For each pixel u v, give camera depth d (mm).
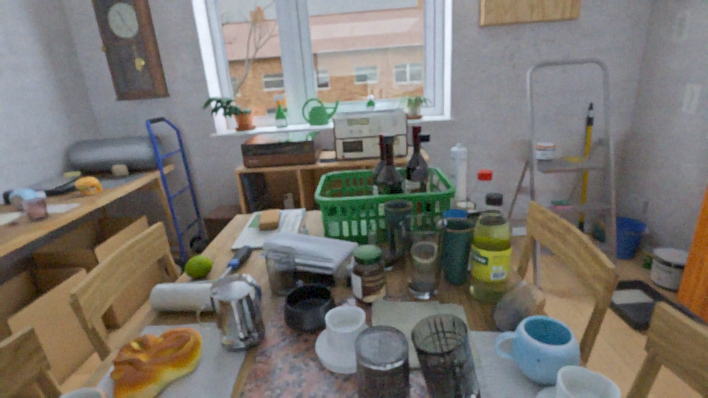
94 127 2473
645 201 2240
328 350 610
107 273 936
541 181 2504
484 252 701
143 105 2442
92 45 2324
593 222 2588
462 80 2304
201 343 644
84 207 1653
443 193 962
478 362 587
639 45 2189
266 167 2104
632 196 2339
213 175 2590
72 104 2293
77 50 2338
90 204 1690
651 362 643
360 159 2127
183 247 2369
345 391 555
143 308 2109
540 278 1978
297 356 633
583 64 2241
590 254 828
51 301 1544
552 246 1030
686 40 1893
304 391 560
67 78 2262
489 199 687
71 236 2047
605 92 1936
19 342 666
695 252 1423
